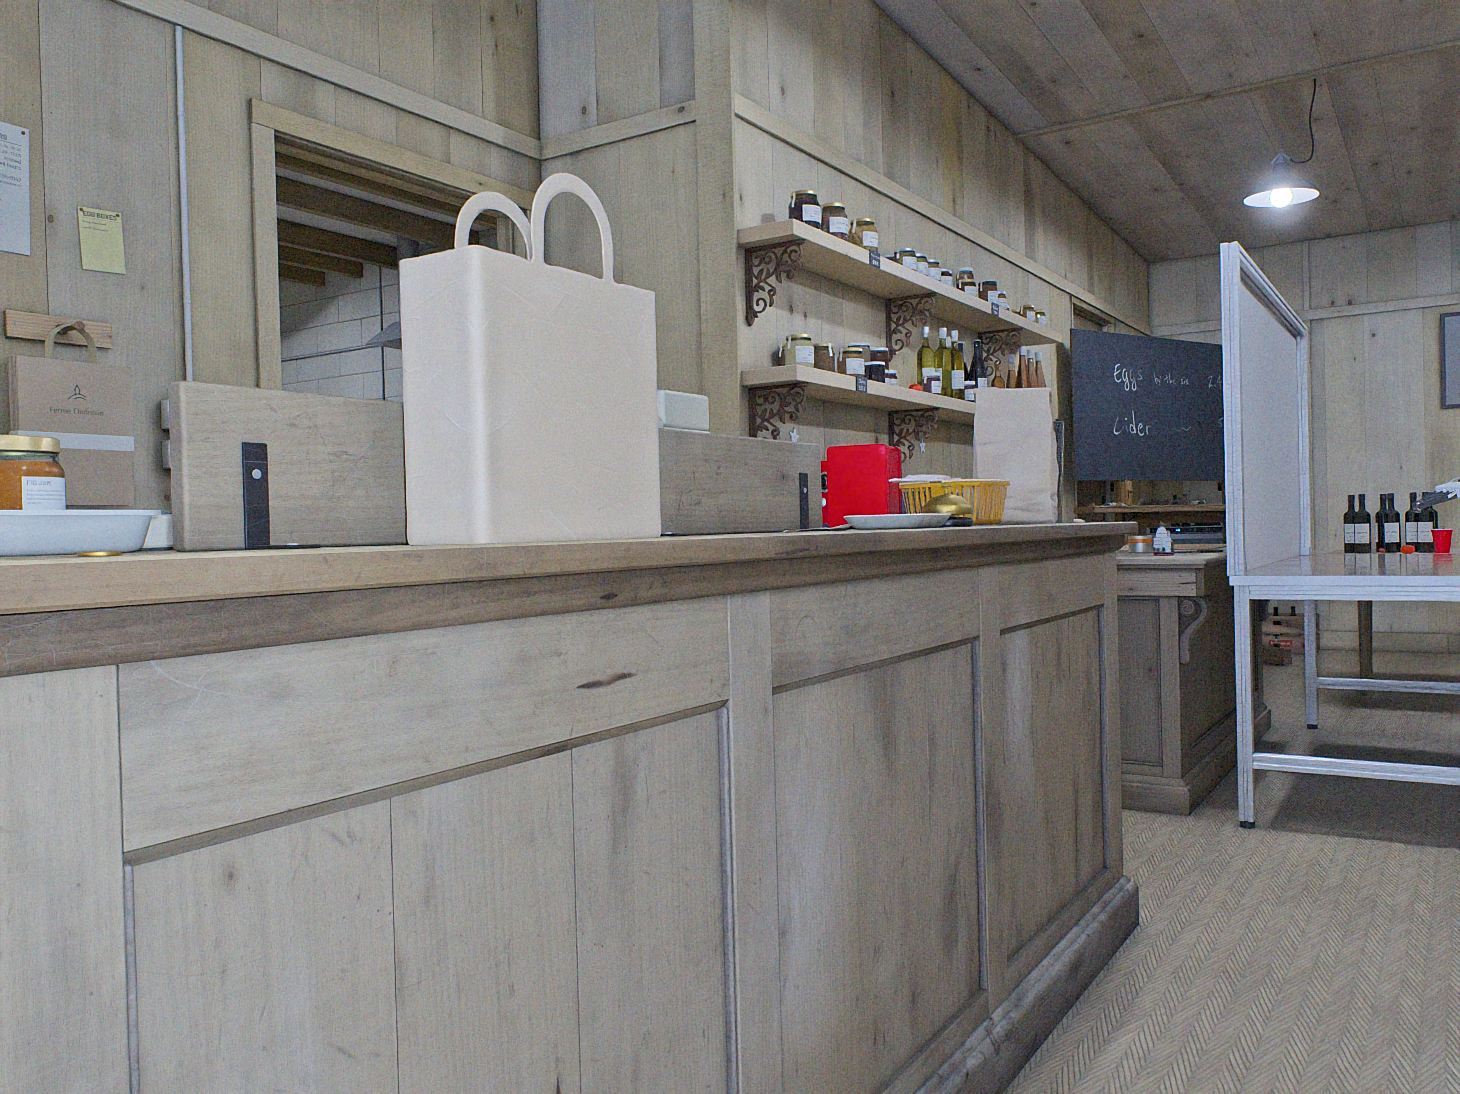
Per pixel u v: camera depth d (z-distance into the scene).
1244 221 7.458
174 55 2.953
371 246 7.880
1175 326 8.347
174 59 2.953
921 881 1.710
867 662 1.543
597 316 1.060
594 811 1.079
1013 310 5.715
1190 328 8.292
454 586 0.899
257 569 0.726
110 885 0.684
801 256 3.649
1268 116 5.748
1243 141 6.081
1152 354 6.891
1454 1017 2.112
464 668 0.927
